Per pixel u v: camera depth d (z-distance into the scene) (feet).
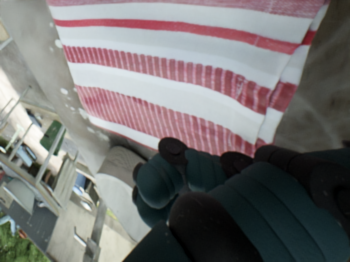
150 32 0.420
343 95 0.326
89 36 0.520
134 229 0.933
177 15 0.372
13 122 12.597
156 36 0.418
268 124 0.356
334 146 0.376
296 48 0.276
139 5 0.400
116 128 0.680
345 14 0.275
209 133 0.464
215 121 0.441
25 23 0.723
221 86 0.392
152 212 0.207
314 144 0.395
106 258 10.643
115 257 10.557
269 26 0.287
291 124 0.398
